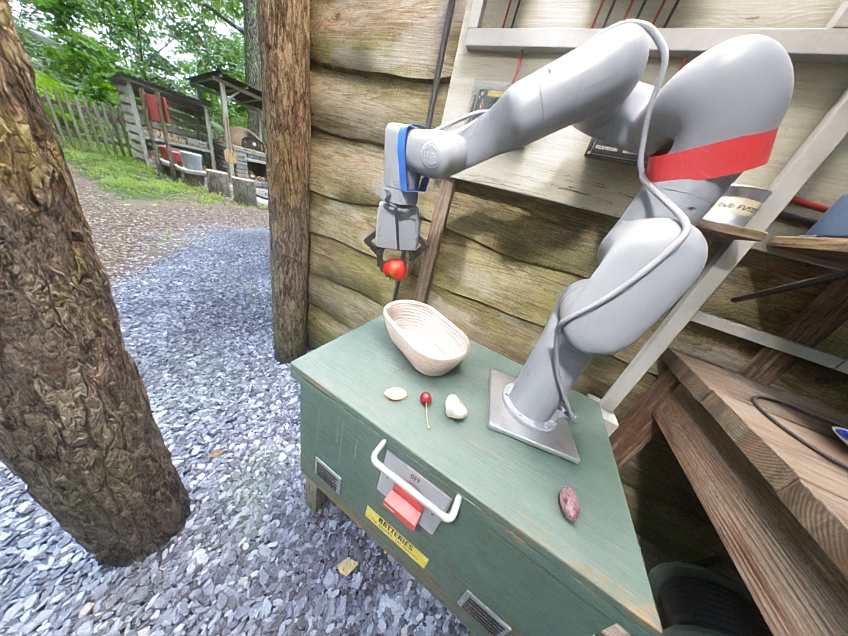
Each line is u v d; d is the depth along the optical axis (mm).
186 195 3741
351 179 866
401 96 704
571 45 458
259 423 935
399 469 413
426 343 647
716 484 370
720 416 382
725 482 359
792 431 353
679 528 693
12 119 253
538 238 639
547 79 307
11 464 379
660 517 709
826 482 271
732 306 505
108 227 2100
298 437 922
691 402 474
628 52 272
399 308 669
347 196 891
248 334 1357
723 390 421
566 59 299
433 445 397
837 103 355
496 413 477
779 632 253
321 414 510
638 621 275
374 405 438
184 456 777
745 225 393
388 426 407
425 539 462
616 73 283
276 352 1204
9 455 362
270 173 849
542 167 554
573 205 548
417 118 697
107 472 445
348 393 448
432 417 446
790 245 389
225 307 1512
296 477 804
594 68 286
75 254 326
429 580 501
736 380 477
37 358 325
